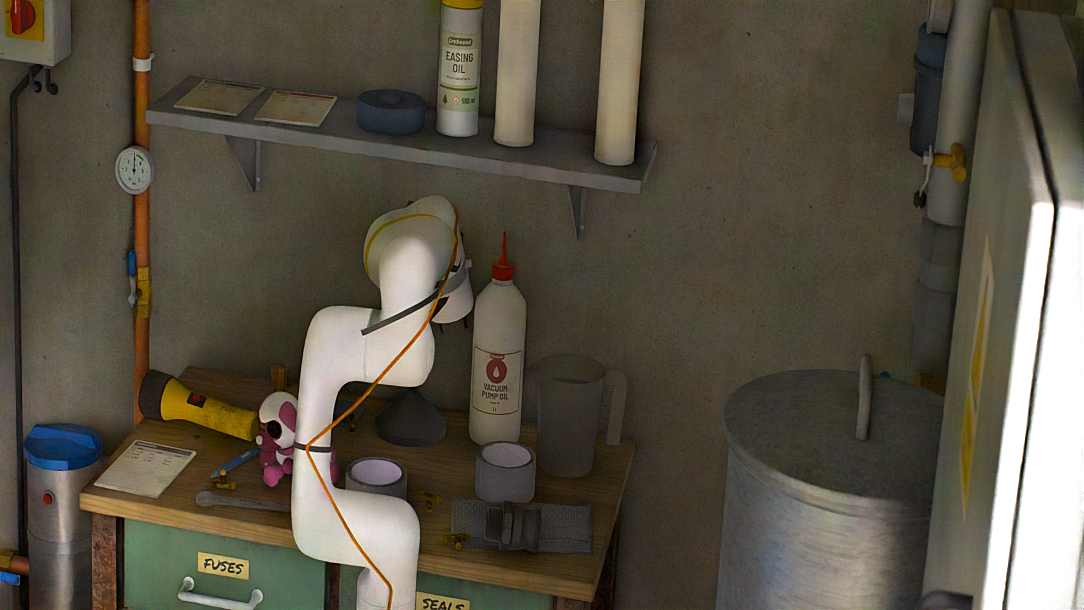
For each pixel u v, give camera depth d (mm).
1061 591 1179
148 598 2881
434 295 2490
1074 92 1356
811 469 1946
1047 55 1448
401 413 3076
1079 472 1158
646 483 3168
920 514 1925
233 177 3174
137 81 3097
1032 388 1307
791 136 2974
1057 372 1145
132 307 3164
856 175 2970
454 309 2769
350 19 3066
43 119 3215
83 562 3259
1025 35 1502
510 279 3029
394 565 2494
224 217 3195
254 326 3235
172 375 3078
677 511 3170
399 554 2492
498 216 3101
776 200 3005
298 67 3104
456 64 2922
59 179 3237
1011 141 1289
